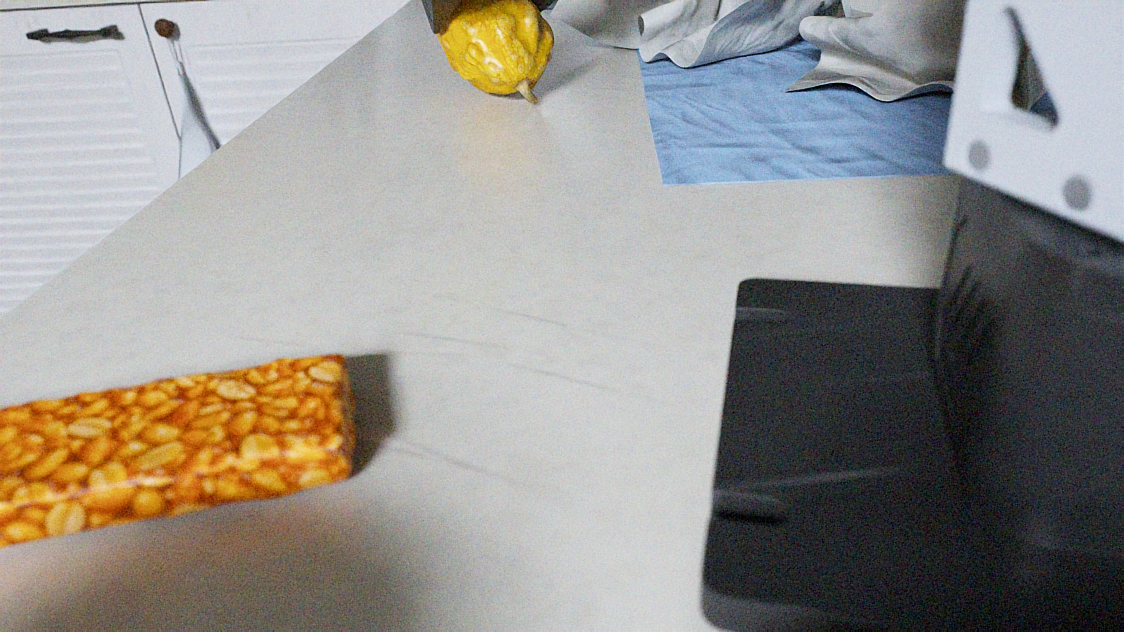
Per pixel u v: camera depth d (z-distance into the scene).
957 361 0.179
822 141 0.388
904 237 0.293
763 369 0.208
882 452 0.177
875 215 0.312
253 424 0.191
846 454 0.177
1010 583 0.145
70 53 1.455
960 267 0.183
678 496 0.183
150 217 0.355
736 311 0.237
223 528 0.183
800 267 0.278
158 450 0.184
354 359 0.242
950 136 0.160
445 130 0.443
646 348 0.238
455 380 0.230
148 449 0.185
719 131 0.410
